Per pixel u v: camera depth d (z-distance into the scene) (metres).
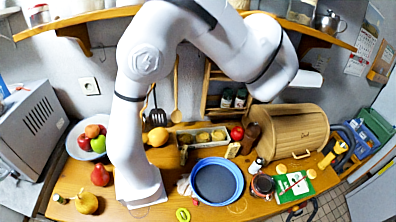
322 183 0.422
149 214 0.365
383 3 0.310
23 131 0.302
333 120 0.925
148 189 0.363
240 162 0.530
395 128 0.622
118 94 0.311
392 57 0.538
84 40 0.386
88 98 0.566
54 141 0.453
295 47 0.515
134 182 0.320
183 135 0.601
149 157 0.534
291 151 0.498
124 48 0.146
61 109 0.513
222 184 0.452
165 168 0.501
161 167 0.503
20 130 0.289
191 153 0.560
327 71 0.606
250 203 0.399
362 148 0.745
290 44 0.196
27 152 0.307
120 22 0.405
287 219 0.865
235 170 0.484
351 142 0.500
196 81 0.582
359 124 0.801
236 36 0.168
